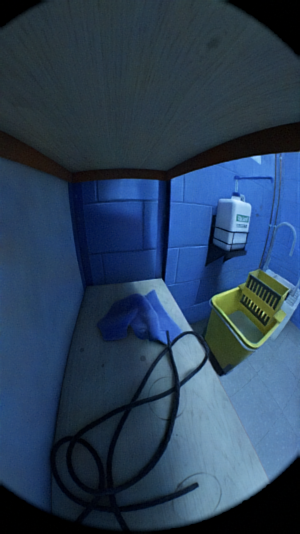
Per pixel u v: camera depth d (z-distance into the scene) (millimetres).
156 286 486
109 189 454
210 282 735
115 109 99
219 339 507
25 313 132
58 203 267
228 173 496
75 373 196
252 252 741
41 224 195
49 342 177
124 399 161
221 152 151
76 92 63
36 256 178
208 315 876
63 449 64
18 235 132
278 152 60
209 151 179
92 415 129
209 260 637
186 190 503
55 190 246
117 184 452
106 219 494
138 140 181
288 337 447
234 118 77
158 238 474
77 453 65
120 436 102
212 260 611
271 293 387
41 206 192
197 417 116
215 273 716
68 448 65
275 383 264
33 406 81
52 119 89
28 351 117
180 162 284
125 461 66
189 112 95
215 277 729
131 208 496
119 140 179
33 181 158
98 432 104
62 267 286
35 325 149
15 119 59
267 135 65
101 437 98
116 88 68
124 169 365
